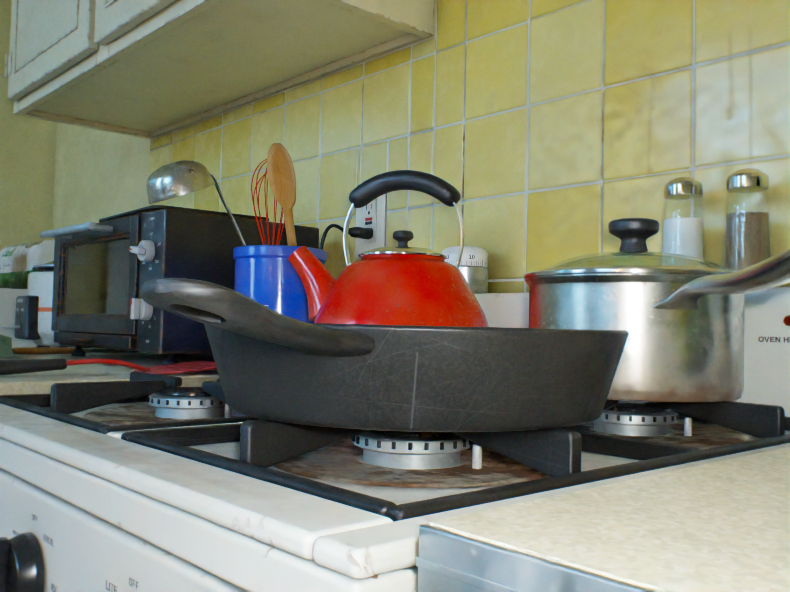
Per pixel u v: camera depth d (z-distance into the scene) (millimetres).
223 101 1555
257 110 1494
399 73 1197
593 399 420
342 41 1212
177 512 343
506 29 1044
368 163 1242
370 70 1249
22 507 492
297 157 1388
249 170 1508
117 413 686
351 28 1158
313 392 384
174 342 1072
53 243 1899
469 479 421
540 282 632
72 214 2198
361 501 321
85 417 662
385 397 373
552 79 982
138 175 1885
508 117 1033
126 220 1147
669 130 862
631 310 576
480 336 367
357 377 373
